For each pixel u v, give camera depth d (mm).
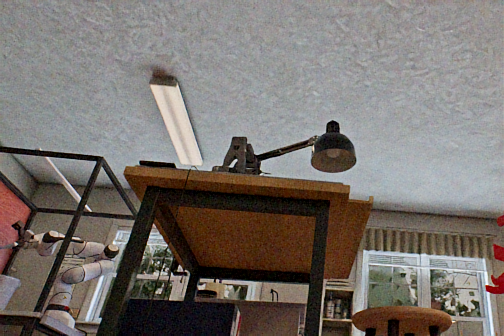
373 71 3418
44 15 3028
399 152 4351
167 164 1235
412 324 1393
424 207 5337
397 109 3797
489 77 3448
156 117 3958
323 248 1223
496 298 5030
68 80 3572
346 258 1692
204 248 1652
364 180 4823
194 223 1464
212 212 1392
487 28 3046
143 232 1177
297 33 3117
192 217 1426
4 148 3011
